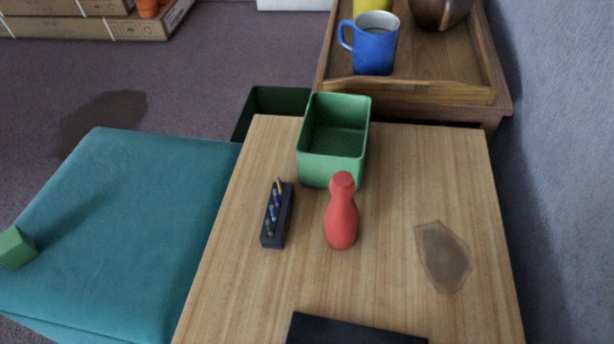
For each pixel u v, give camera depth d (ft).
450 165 1.961
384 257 1.646
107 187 2.274
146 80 5.270
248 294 1.571
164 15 5.731
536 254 1.876
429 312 1.481
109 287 1.847
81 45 6.014
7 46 6.139
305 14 6.230
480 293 1.517
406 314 1.481
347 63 2.379
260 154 2.086
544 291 1.763
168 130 4.563
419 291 1.538
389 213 1.791
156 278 1.864
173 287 1.832
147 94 5.057
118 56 5.728
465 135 2.095
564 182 1.673
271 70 5.246
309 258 1.663
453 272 1.580
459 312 1.473
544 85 1.944
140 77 5.327
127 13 5.655
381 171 1.960
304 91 3.924
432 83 2.034
